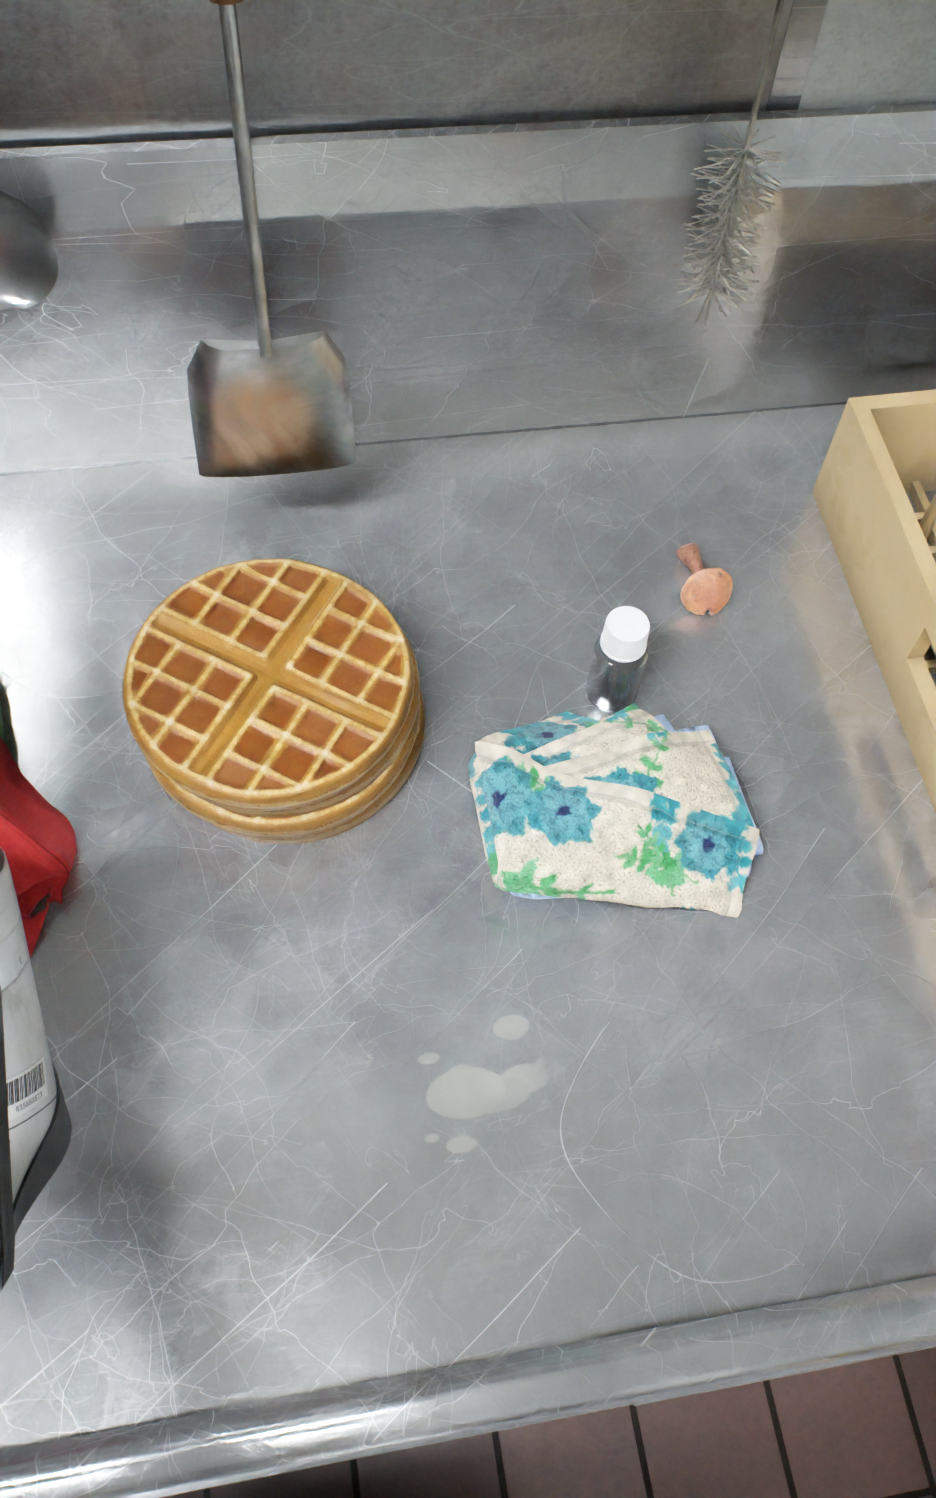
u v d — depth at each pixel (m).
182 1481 0.665
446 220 0.882
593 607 0.986
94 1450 0.663
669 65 0.849
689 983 0.848
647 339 1.005
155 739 0.821
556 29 0.815
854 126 0.894
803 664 0.974
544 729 0.899
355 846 0.878
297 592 0.882
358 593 0.886
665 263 0.946
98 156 0.819
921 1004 0.852
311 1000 0.825
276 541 0.994
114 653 0.936
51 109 0.802
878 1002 0.851
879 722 0.954
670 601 0.993
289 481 1.023
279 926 0.847
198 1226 0.756
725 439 1.076
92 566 0.971
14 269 0.836
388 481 1.030
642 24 0.822
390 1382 0.694
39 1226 0.750
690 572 1.008
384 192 0.862
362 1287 0.746
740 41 0.843
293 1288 0.744
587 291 0.955
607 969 0.849
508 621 0.974
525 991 0.838
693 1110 0.809
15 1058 0.569
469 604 0.979
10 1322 0.725
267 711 0.839
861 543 0.981
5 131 0.808
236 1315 0.735
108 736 0.904
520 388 1.025
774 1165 0.796
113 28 0.767
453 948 0.848
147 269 0.874
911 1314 0.721
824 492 1.033
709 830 0.863
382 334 0.955
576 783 0.850
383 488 1.026
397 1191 0.773
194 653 0.854
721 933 0.866
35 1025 0.585
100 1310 0.731
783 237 0.944
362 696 0.847
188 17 0.769
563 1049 0.821
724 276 0.911
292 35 0.789
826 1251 0.774
